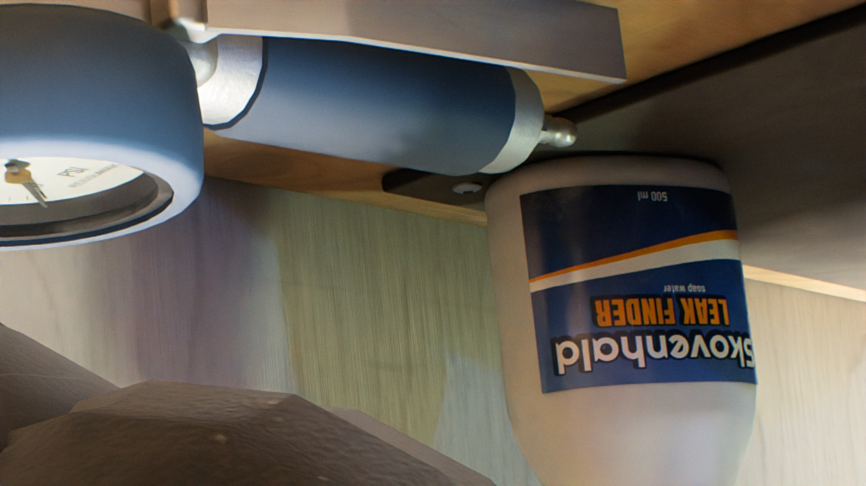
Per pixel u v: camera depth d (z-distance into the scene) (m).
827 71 0.463
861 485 0.811
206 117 0.380
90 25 0.316
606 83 0.478
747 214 0.617
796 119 0.505
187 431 0.052
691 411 0.517
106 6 0.339
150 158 0.323
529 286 0.520
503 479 0.619
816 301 0.809
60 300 0.490
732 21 0.436
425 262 0.607
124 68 0.318
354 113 0.394
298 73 0.379
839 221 0.638
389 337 0.587
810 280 0.773
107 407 0.056
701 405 0.519
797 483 0.768
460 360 0.612
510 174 0.528
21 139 0.308
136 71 0.321
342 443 0.054
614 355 0.512
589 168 0.520
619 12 0.424
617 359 0.511
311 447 0.053
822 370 0.802
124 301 0.507
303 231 0.566
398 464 0.054
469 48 0.370
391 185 0.546
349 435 0.055
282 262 0.557
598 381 0.510
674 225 0.524
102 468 0.051
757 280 0.771
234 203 0.545
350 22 0.354
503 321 0.533
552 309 0.515
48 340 0.485
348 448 0.054
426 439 0.593
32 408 0.057
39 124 0.309
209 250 0.535
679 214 0.526
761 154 0.540
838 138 0.528
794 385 0.780
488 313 0.628
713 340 0.523
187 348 0.522
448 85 0.410
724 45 0.454
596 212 0.517
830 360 0.809
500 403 0.625
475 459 0.609
